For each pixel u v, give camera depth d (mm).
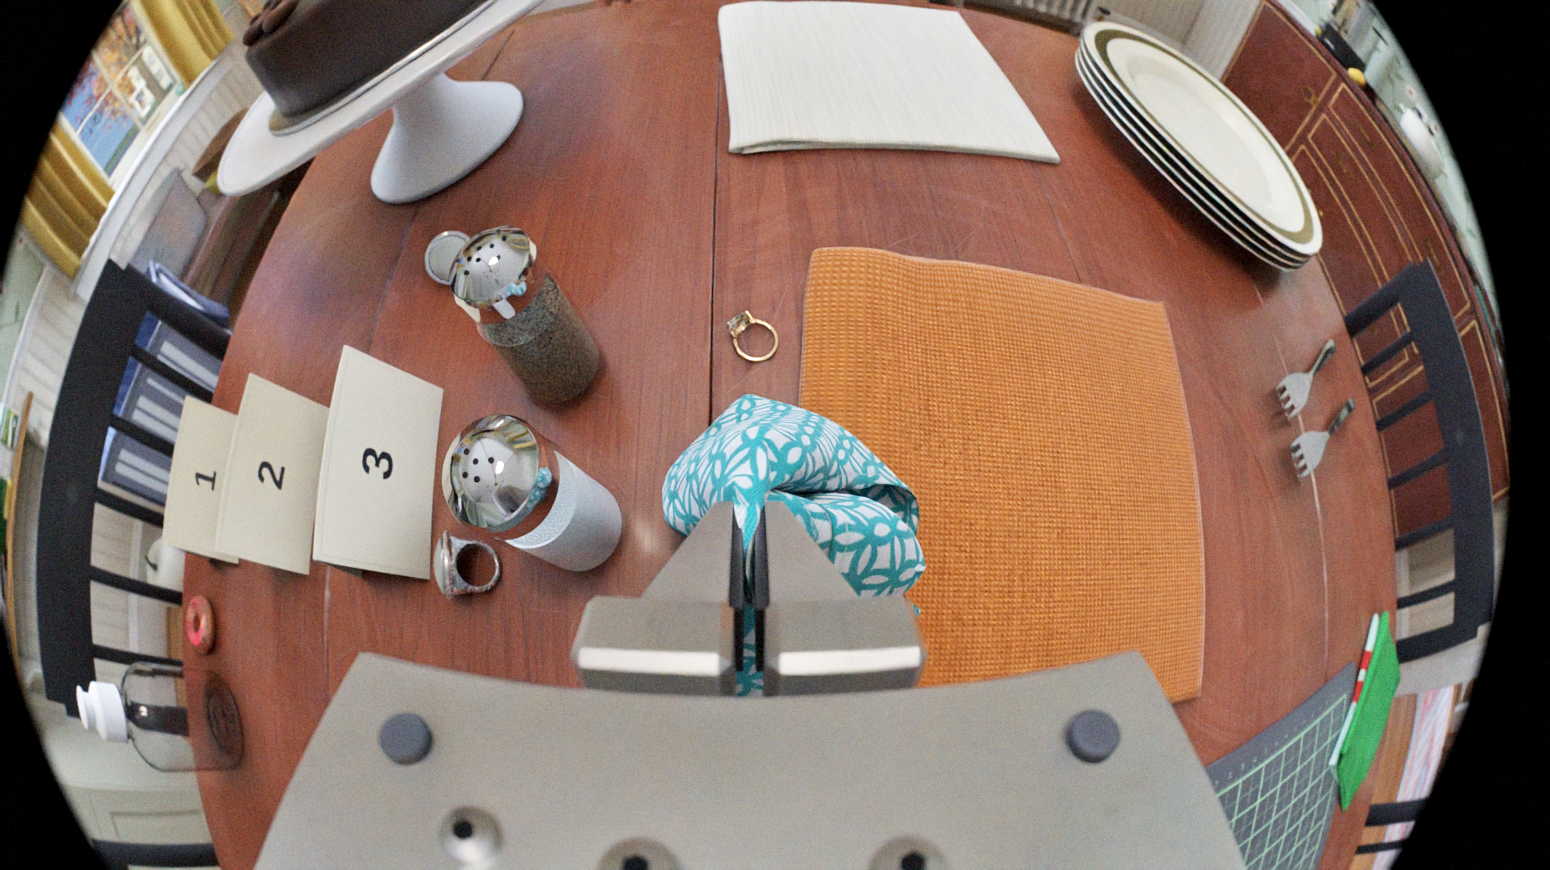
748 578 90
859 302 228
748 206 258
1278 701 158
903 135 270
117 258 597
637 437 220
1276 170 238
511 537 137
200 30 522
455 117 264
